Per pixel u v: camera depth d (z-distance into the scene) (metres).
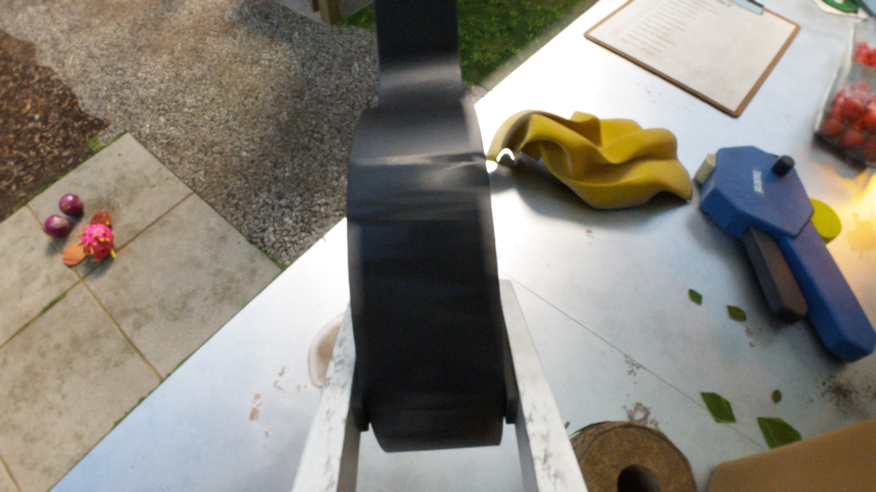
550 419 0.074
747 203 0.401
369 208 0.078
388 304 0.075
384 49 0.136
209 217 1.489
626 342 0.362
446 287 0.075
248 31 2.080
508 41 2.073
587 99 0.522
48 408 1.129
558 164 0.440
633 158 0.453
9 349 1.211
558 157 0.444
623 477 0.264
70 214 1.439
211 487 0.295
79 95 1.829
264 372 0.341
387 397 0.080
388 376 0.078
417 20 0.134
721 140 0.494
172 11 2.187
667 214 0.434
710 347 0.361
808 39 0.629
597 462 0.233
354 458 0.080
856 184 0.468
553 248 0.409
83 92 1.839
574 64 0.558
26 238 1.424
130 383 1.182
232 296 1.336
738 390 0.342
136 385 1.180
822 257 0.376
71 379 1.177
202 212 1.500
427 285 0.075
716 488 0.290
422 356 0.077
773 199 0.405
